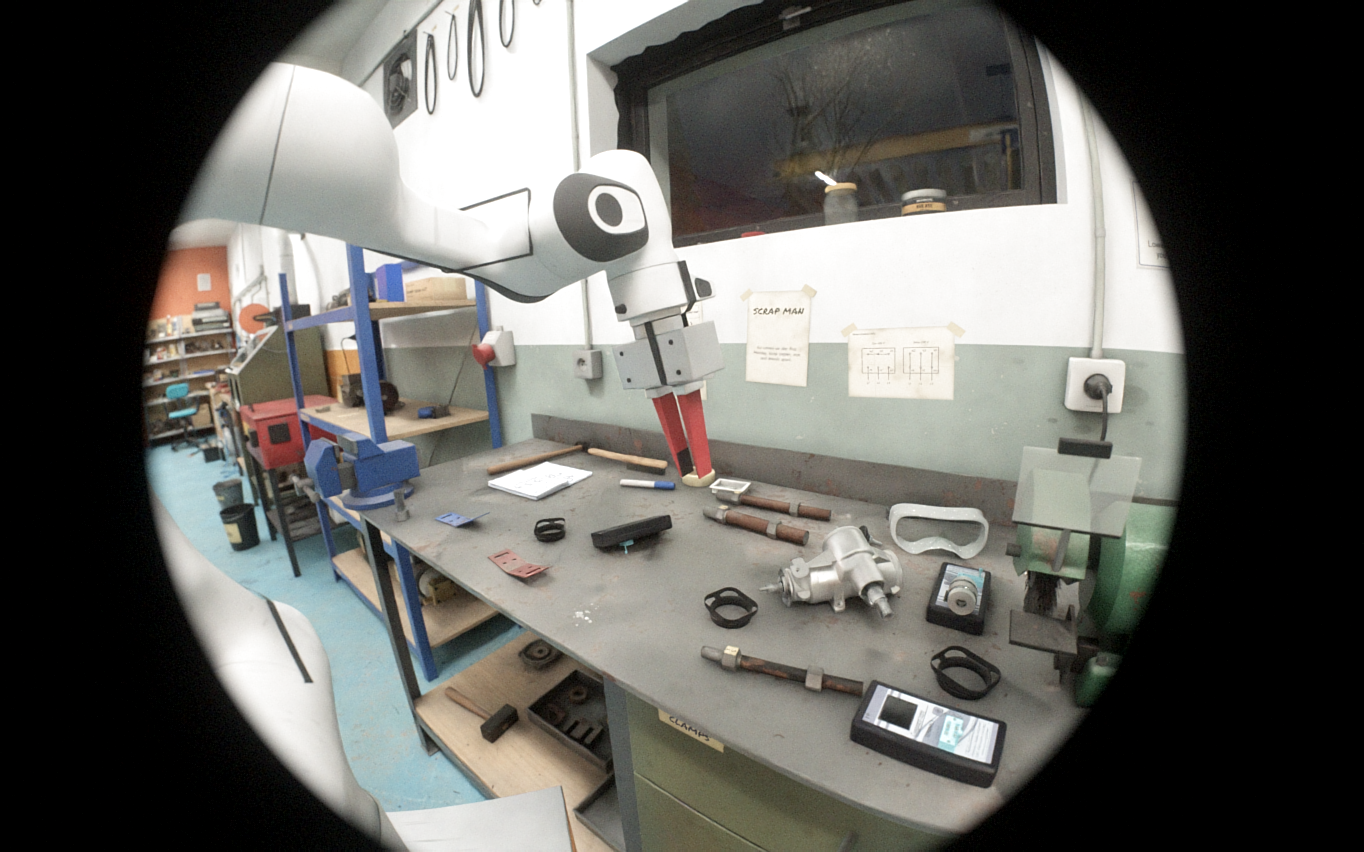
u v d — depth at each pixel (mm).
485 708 1244
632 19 1091
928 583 631
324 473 928
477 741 1126
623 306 494
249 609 258
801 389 1009
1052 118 729
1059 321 697
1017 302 732
